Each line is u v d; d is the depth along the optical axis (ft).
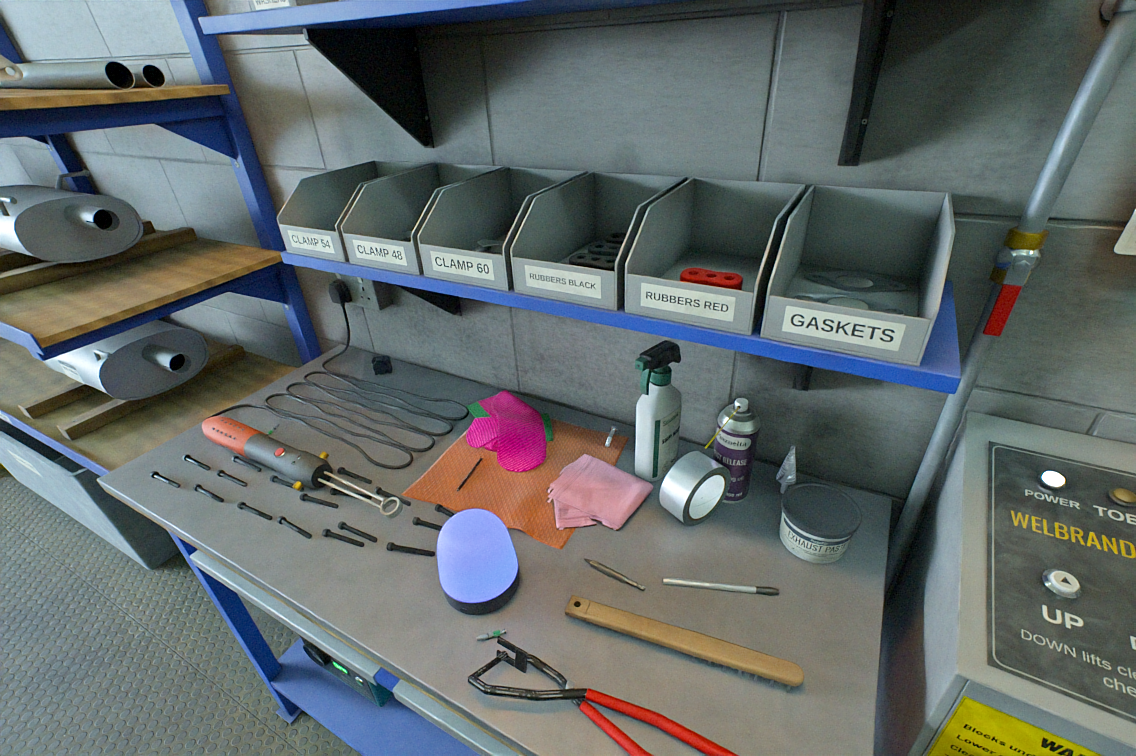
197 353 4.833
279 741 4.765
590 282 2.154
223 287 4.101
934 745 2.002
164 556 6.542
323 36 2.504
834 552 2.479
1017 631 1.799
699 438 3.317
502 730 1.988
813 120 2.213
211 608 5.968
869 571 2.479
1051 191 1.841
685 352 3.067
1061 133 1.777
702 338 2.011
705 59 2.298
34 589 6.355
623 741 1.885
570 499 2.904
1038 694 1.678
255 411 3.906
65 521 7.276
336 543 2.801
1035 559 1.945
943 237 1.822
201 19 2.486
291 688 4.558
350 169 3.302
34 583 6.429
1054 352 2.196
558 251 2.611
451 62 2.899
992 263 2.151
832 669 2.110
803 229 2.258
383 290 4.028
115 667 5.459
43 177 6.100
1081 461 2.175
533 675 2.157
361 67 2.711
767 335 1.897
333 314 4.612
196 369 4.857
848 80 2.092
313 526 2.912
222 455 3.486
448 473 3.218
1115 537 1.957
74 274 4.068
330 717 4.340
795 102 2.213
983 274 2.183
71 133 5.305
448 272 2.517
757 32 2.161
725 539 2.687
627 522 2.819
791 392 2.861
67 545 6.904
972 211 2.101
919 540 2.774
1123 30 1.610
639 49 2.407
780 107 2.248
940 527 2.433
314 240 2.899
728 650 2.098
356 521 2.927
